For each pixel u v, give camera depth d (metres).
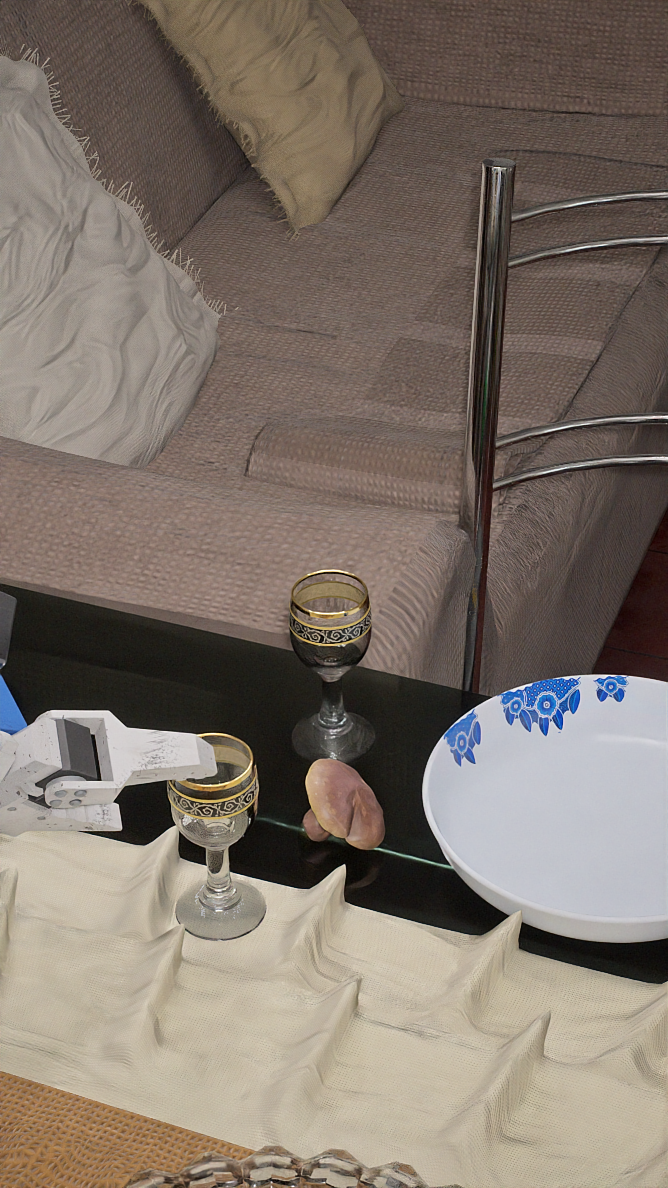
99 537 1.854
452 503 2.142
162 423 2.249
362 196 2.667
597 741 1.403
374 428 2.261
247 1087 1.211
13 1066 1.227
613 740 1.403
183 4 2.543
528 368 2.337
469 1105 1.175
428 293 2.489
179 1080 1.215
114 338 2.207
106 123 2.472
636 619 2.783
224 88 2.580
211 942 1.296
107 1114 1.200
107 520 1.862
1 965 1.270
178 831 1.322
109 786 1.189
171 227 2.602
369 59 2.746
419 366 2.368
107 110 2.474
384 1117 1.192
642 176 2.661
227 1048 1.231
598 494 2.214
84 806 1.250
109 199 2.277
